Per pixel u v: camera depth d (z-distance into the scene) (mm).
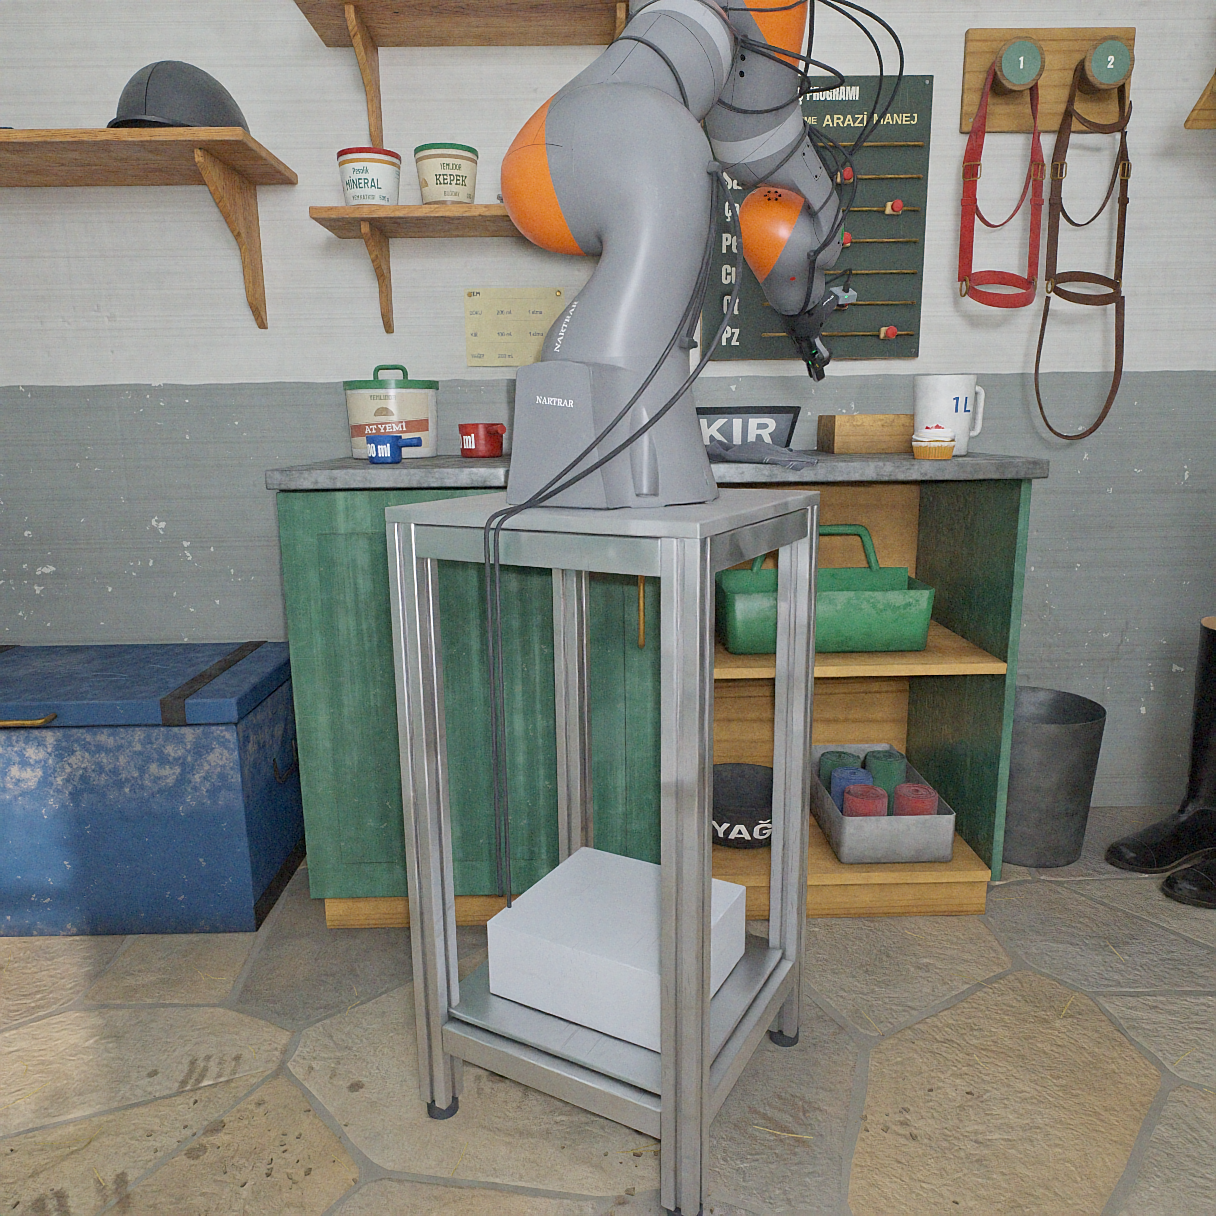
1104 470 1938
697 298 996
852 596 1567
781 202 1449
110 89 1759
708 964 968
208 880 1595
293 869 1813
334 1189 1076
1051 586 1987
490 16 1620
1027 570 1978
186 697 1535
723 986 1194
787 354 1856
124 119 1482
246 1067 1279
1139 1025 1342
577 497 967
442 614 1459
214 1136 1158
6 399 1869
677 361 1017
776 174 1362
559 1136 1150
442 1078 1154
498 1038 1117
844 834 1608
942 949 1539
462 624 1462
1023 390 1901
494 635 1467
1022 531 1474
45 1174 1103
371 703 1486
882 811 1620
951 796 1764
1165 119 1801
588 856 1335
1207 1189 1059
